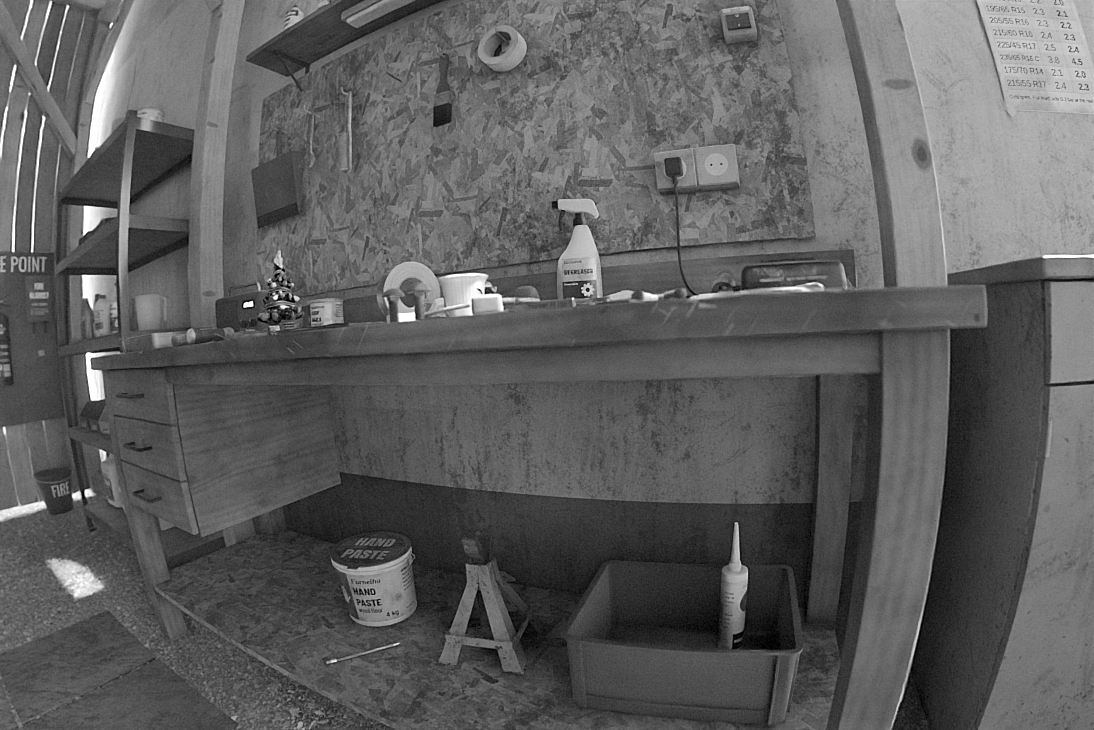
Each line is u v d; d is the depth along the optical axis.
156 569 1.090
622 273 1.102
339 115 1.380
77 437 1.655
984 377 0.683
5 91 1.601
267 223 1.488
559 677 0.853
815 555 0.916
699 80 1.003
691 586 0.961
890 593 0.419
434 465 1.363
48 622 0.977
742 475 1.068
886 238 0.790
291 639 0.935
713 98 0.997
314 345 0.622
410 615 1.087
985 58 0.773
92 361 1.017
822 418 0.898
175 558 1.402
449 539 1.371
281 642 0.918
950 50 0.803
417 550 1.421
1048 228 0.767
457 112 1.224
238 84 1.625
